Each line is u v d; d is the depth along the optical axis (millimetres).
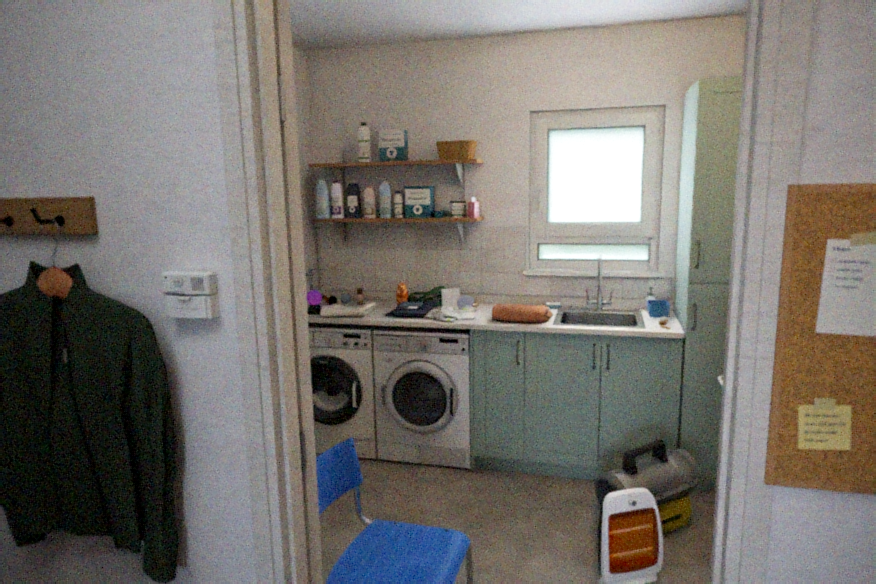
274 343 1281
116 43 1229
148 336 1267
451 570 2071
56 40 1264
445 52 3901
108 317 1282
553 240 3976
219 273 1261
